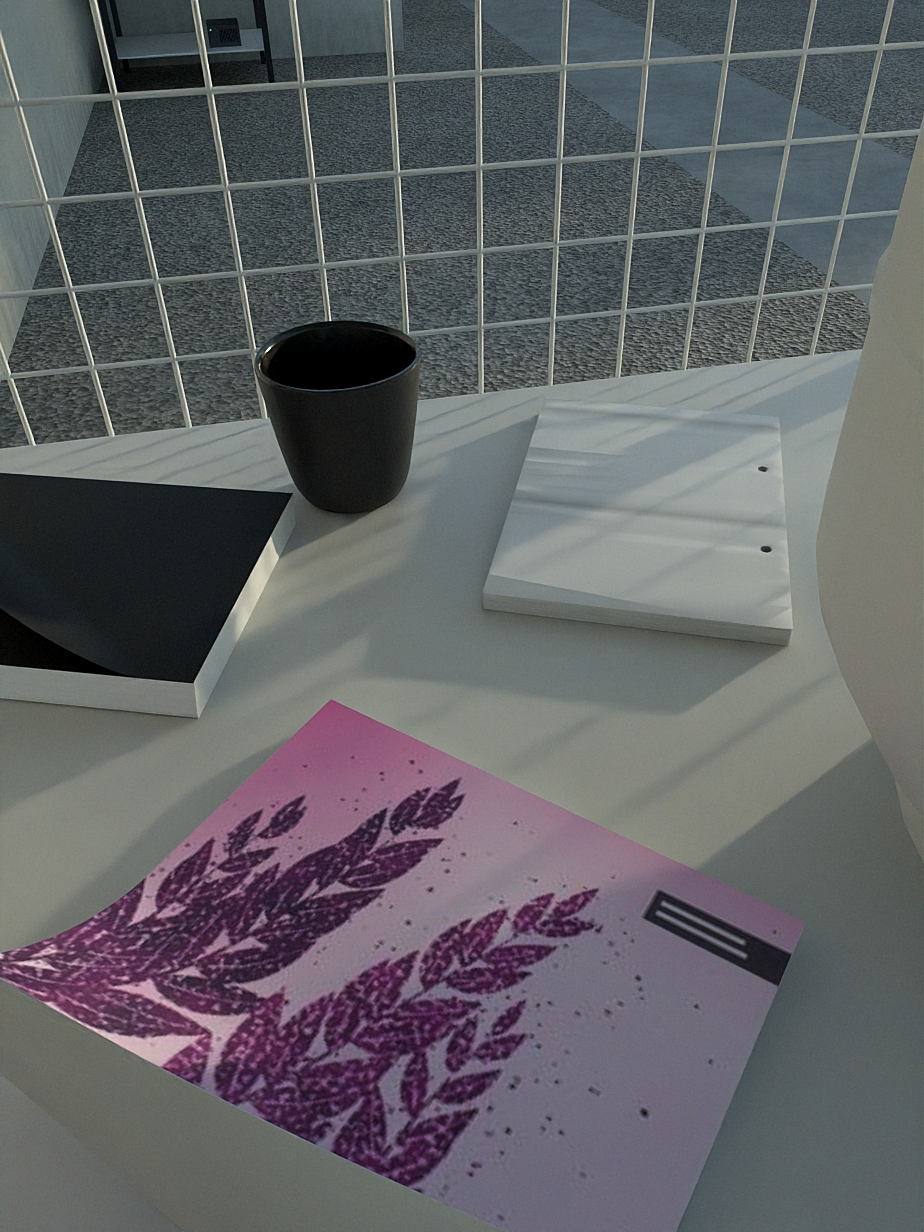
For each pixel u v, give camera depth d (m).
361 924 0.340
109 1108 0.183
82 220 4.589
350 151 5.421
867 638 0.284
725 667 0.450
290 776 0.392
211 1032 0.306
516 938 0.334
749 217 4.471
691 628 0.465
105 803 0.395
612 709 0.431
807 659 0.454
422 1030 0.310
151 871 0.369
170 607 0.462
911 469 0.252
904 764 0.284
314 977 0.325
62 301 3.841
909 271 0.252
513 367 3.332
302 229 4.443
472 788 0.385
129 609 0.461
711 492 0.544
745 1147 0.291
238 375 3.319
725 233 4.313
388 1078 0.298
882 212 0.657
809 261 4.040
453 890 0.350
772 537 0.510
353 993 0.320
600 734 0.419
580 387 0.666
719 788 0.396
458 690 0.441
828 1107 0.299
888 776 0.399
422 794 0.384
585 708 0.431
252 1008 0.316
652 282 3.893
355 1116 0.289
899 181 4.846
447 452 0.602
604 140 5.510
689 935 0.334
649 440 0.589
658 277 3.933
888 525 0.267
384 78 0.542
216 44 6.575
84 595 0.470
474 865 0.358
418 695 0.439
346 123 5.894
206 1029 0.307
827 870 0.365
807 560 0.512
